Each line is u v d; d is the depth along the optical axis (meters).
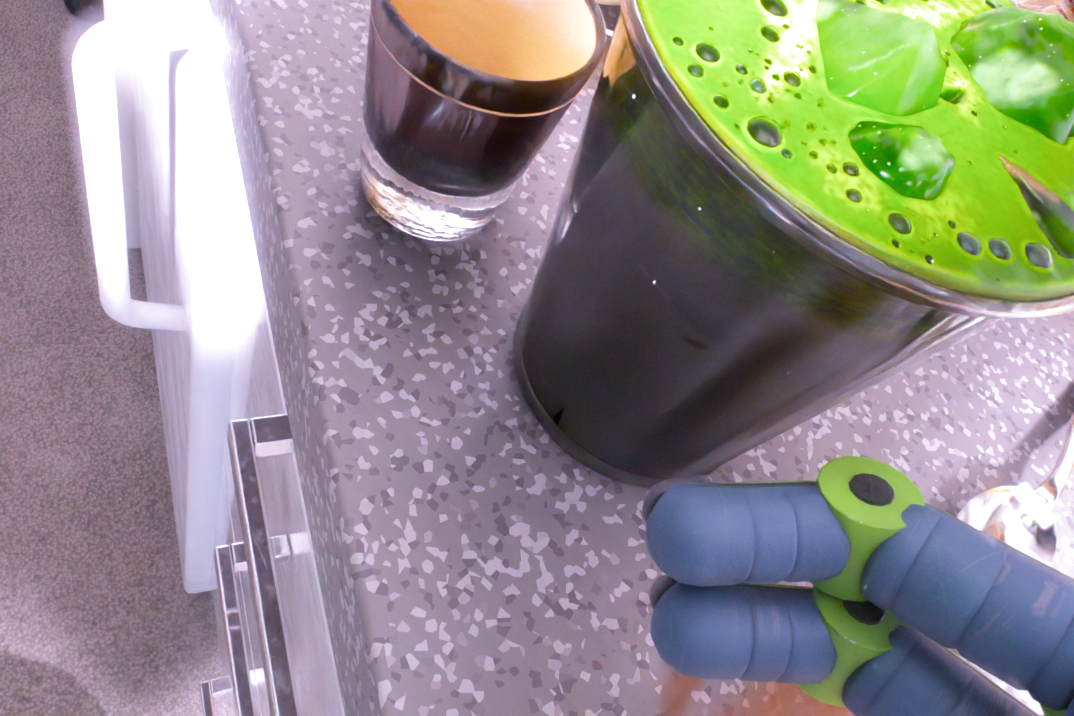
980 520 0.235
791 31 0.134
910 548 0.115
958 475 0.247
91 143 0.422
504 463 0.199
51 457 1.029
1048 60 0.142
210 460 0.693
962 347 0.277
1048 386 0.282
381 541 0.180
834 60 0.132
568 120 0.266
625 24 0.130
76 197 1.211
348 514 0.181
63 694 0.916
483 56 0.176
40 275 1.137
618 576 0.195
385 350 0.204
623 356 0.166
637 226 0.143
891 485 0.123
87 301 1.141
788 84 0.127
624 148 0.140
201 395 0.602
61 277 1.145
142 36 0.380
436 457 0.194
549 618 0.185
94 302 1.143
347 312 0.205
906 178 0.120
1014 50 0.145
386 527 0.182
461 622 0.178
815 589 0.127
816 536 0.118
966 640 0.112
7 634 0.925
